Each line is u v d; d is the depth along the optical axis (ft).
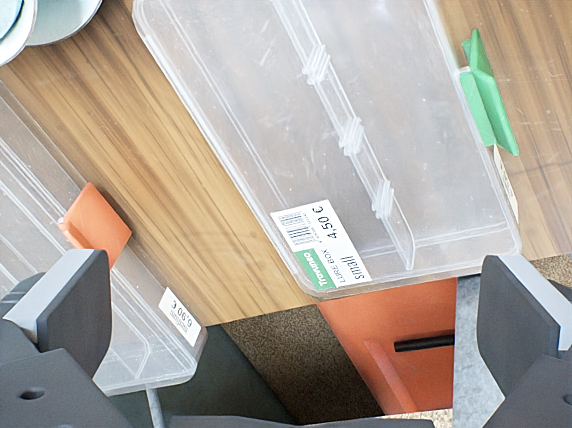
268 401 3.276
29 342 0.324
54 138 1.427
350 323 2.217
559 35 1.081
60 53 1.289
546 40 1.090
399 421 0.277
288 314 2.914
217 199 1.446
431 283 2.030
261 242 1.501
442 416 1.258
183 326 1.633
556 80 1.129
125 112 1.347
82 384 0.256
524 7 1.064
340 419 3.330
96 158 1.439
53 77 1.328
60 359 0.274
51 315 0.363
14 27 1.027
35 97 1.368
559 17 1.064
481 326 0.480
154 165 1.420
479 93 1.017
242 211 1.453
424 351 2.307
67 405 0.242
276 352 3.098
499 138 1.041
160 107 1.322
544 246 1.352
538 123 1.184
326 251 1.293
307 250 1.301
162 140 1.373
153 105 1.322
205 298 1.661
